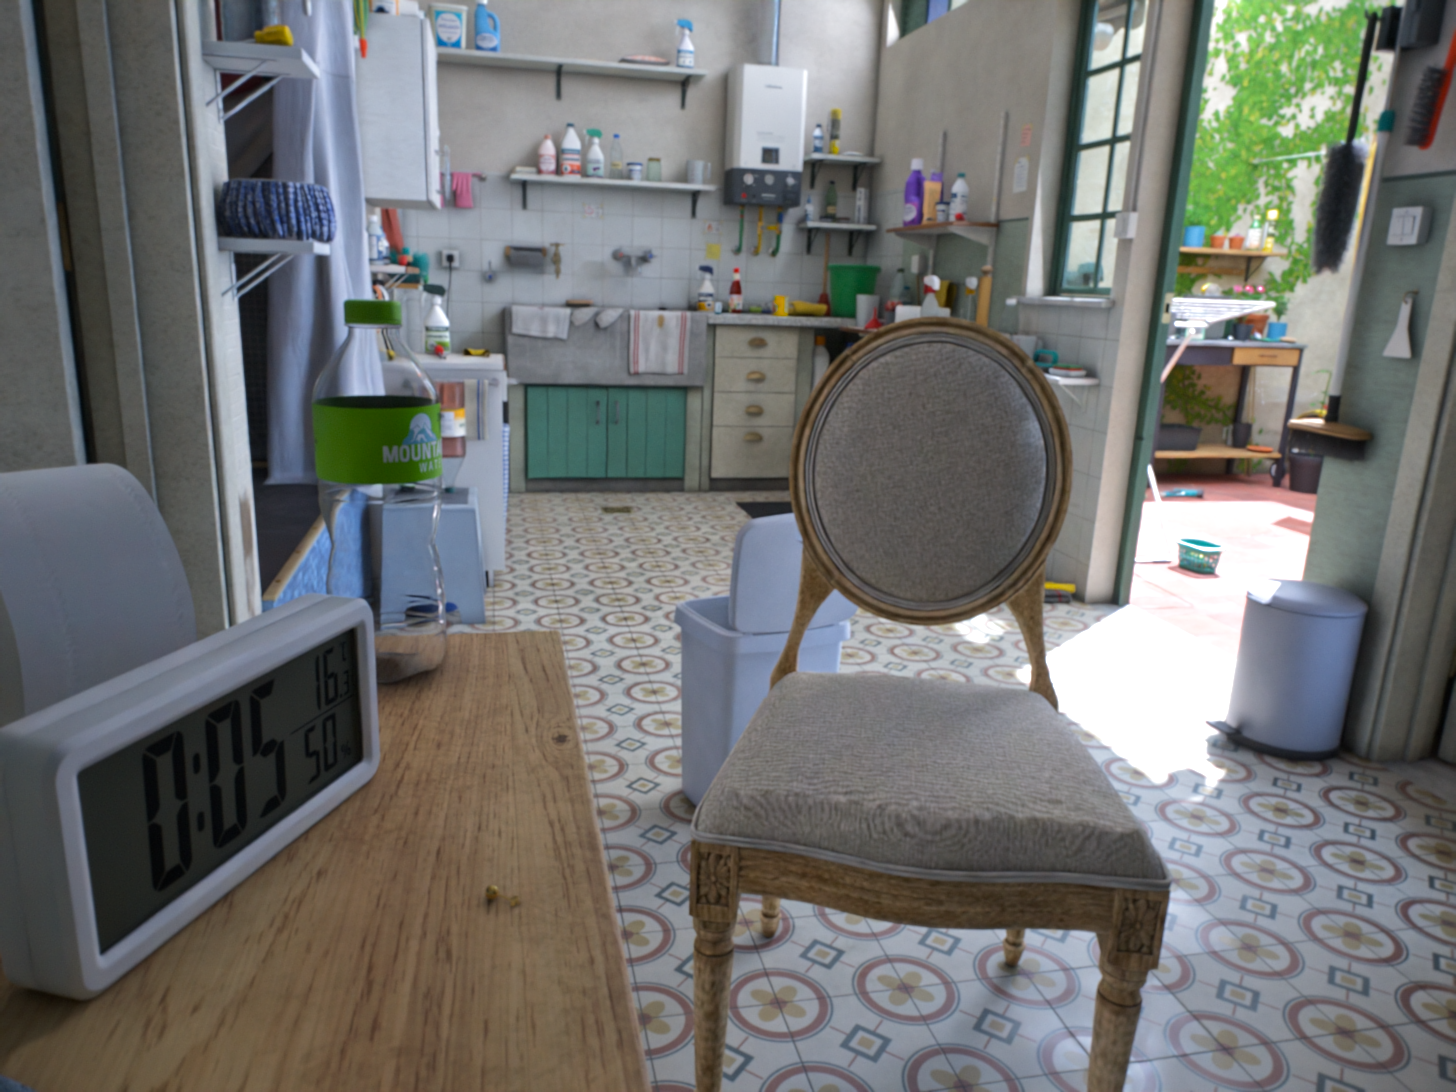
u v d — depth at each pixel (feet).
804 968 5.217
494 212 16.764
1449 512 7.402
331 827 1.364
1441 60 7.197
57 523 1.390
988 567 4.856
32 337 4.549
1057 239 12.644
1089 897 3.660
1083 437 11.645
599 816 6.623
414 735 1.645
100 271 4.684
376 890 1.228
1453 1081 4.616
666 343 16.153
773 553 5.821
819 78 17.321
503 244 16.918
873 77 17.505
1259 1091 4.514
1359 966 5.400
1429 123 7.055
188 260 4.749
